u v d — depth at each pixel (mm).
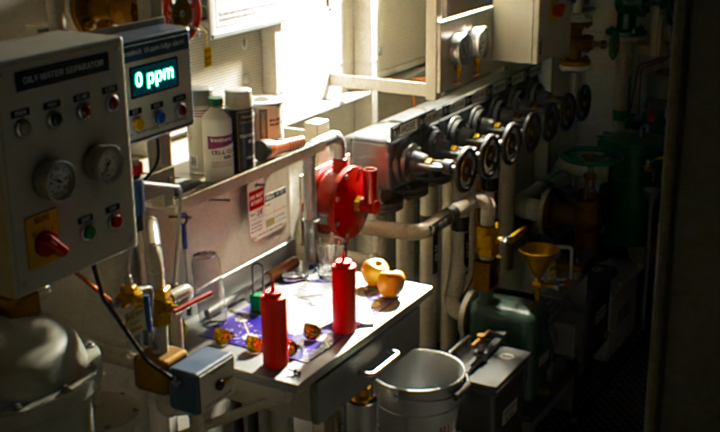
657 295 982
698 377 1000
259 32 3151
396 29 3849
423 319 3774
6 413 1906
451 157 3402
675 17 911
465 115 3623
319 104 3493
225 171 2520
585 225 4416
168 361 2223
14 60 1663
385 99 3915
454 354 3476
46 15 2487
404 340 2716
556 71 5366
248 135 2570
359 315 2642
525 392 3615
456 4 4234
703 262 970
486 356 3412
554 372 3868
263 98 2839
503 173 4220
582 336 3872
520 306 3589
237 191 2742
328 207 3009
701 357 993
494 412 3320
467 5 4320
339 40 3591
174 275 2323
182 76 2121
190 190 2446
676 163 955
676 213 971
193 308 2647
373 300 2730
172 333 2360
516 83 3957
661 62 5443
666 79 5113
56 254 1764
